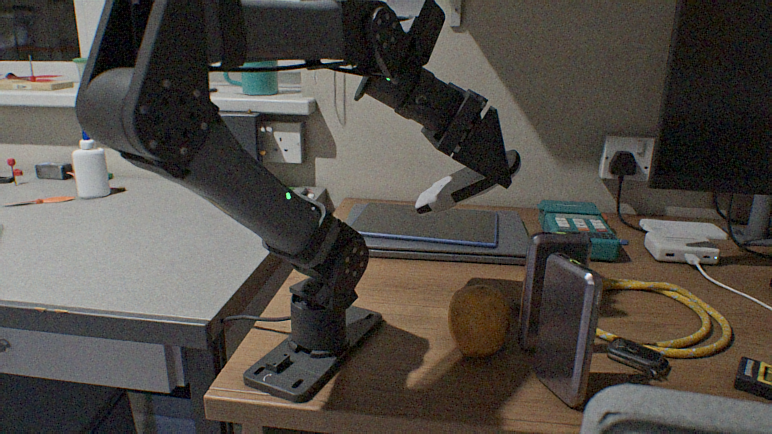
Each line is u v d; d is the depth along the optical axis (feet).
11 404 3.272
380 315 2.258
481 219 3.235
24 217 3.211
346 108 3.751
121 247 2.806
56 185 3.871
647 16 3.329
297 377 1.843
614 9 3.342
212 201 1.545
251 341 2.112
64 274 2.485
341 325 1.987
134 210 3.375
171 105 1.235
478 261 2.859
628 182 3.657
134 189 3.809
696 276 2.756
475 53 3.531
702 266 2.878
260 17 1.444
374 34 1.763
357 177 3.893
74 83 4.492
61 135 4.092
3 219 3.171
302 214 1.726
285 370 1.880
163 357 2.289
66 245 2.815
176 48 1.215
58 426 3.107
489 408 1.761
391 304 2.423
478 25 3.476
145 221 3.188
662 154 2.650
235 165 1.476
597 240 2.875
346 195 3.945
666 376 1.936
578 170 3.676
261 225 1.619
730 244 3.193
